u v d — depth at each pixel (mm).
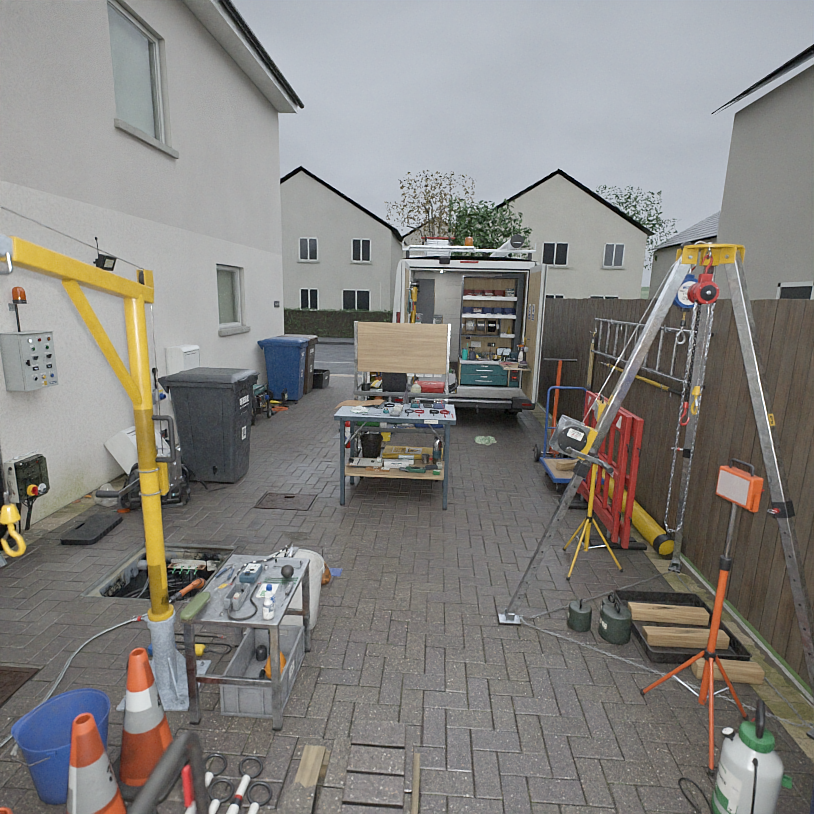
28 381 3602
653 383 4053
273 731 2109
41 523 3921
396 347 4743
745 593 2863
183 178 5974
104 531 3740
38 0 3777
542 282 5795
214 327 6943
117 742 2040
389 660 2536
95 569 3297
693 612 2867
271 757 1991
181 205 5950
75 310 4274
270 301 9196
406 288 6075
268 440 6291
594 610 2992
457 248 6654
